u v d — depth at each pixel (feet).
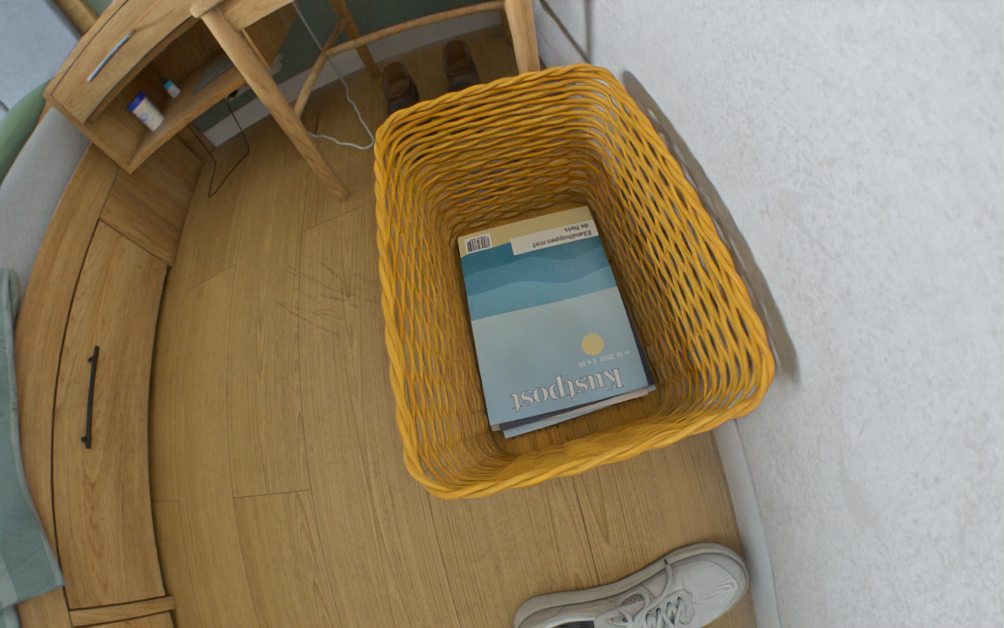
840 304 0.578
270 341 1.851
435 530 1.422
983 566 0.176
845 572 0.573
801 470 0.797
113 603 0.891
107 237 1.564
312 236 2.058
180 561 1.451
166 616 1.216
